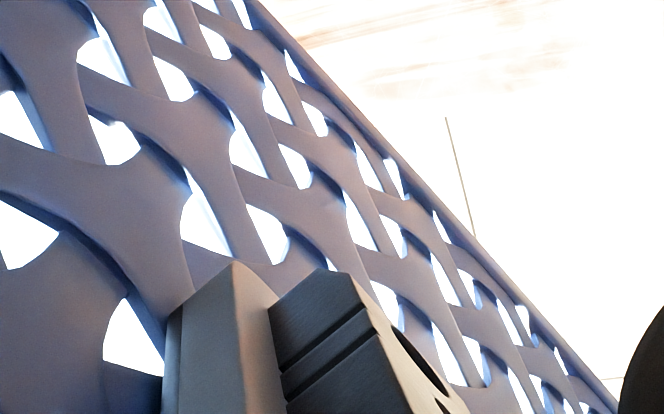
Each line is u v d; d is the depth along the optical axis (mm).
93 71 86
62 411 52
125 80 92
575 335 1302
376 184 140
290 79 134
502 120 1233
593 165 1206
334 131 139
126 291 68
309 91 140
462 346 120
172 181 85
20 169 65
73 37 86
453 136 1267
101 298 64
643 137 1166
